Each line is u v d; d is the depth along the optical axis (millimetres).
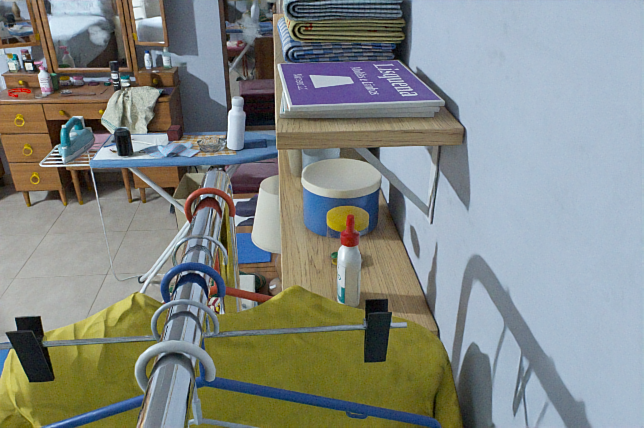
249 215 2196
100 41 3672
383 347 475
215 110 4036
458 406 585
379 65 750
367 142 581
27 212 3766
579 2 362
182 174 3921
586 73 356
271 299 534
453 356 658
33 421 554
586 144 358
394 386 574
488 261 535
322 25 812
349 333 549
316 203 895
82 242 3423
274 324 536
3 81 3824
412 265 849
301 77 692
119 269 3161
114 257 3274
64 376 534
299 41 816
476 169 558
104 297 2928
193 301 343
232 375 550
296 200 1035
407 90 641
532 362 448
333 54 832
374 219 929
